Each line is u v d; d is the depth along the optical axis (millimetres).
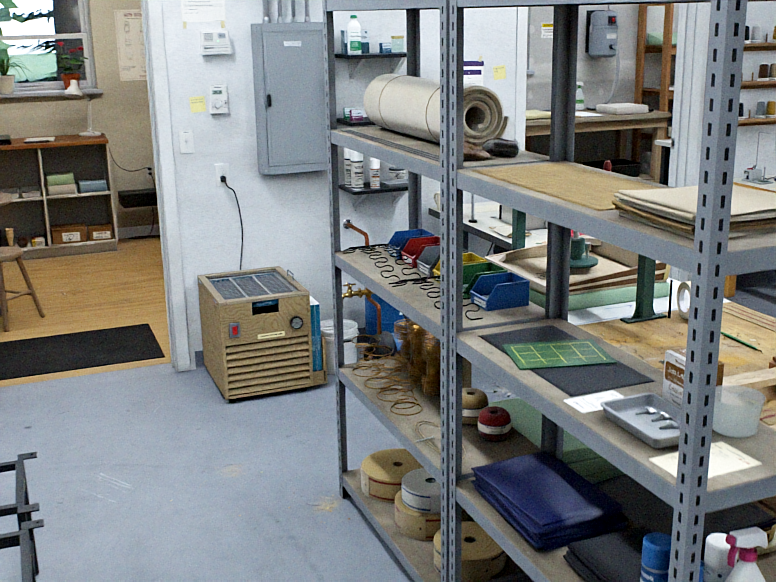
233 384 4550
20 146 7131
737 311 3025
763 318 2952
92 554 3307
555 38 2446
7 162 7582
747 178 5859
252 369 4561
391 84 3087
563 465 2574
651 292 2934
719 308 1568
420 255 3142
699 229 1544
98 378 4936
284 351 4599
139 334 5595
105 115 7787
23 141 7349
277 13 4730
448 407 2611
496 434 2869
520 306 2742
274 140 4780
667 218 1711
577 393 2111
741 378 2321
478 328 2585
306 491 3725
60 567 3231
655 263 2912
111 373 5002
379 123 3225
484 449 2840
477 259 3022
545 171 2334
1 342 5497
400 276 3081
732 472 1738
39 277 6902
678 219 1659
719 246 1534
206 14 4604
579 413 2007
